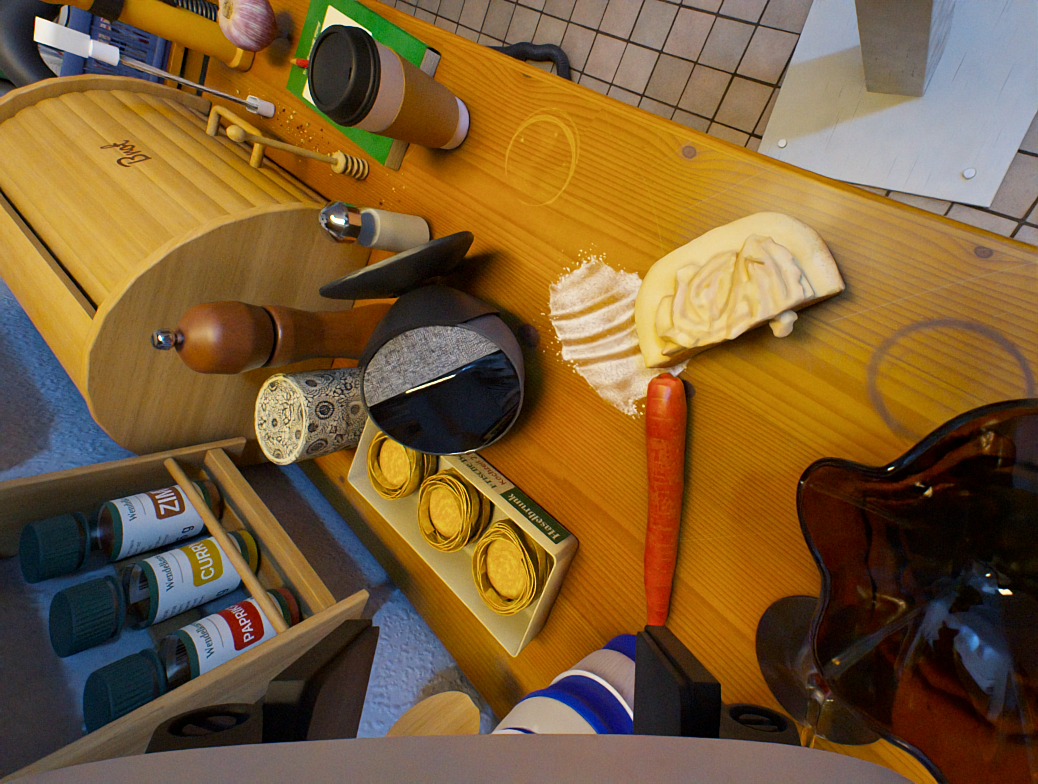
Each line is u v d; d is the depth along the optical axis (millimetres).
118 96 578
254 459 526
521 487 413
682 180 344
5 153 520
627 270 365
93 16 1123
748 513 320
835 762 61
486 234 434
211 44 578
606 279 373
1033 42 930
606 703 290
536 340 406
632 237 363
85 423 525
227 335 362
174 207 435
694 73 1249
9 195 498
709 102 1228
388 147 472
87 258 425
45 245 455
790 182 309
